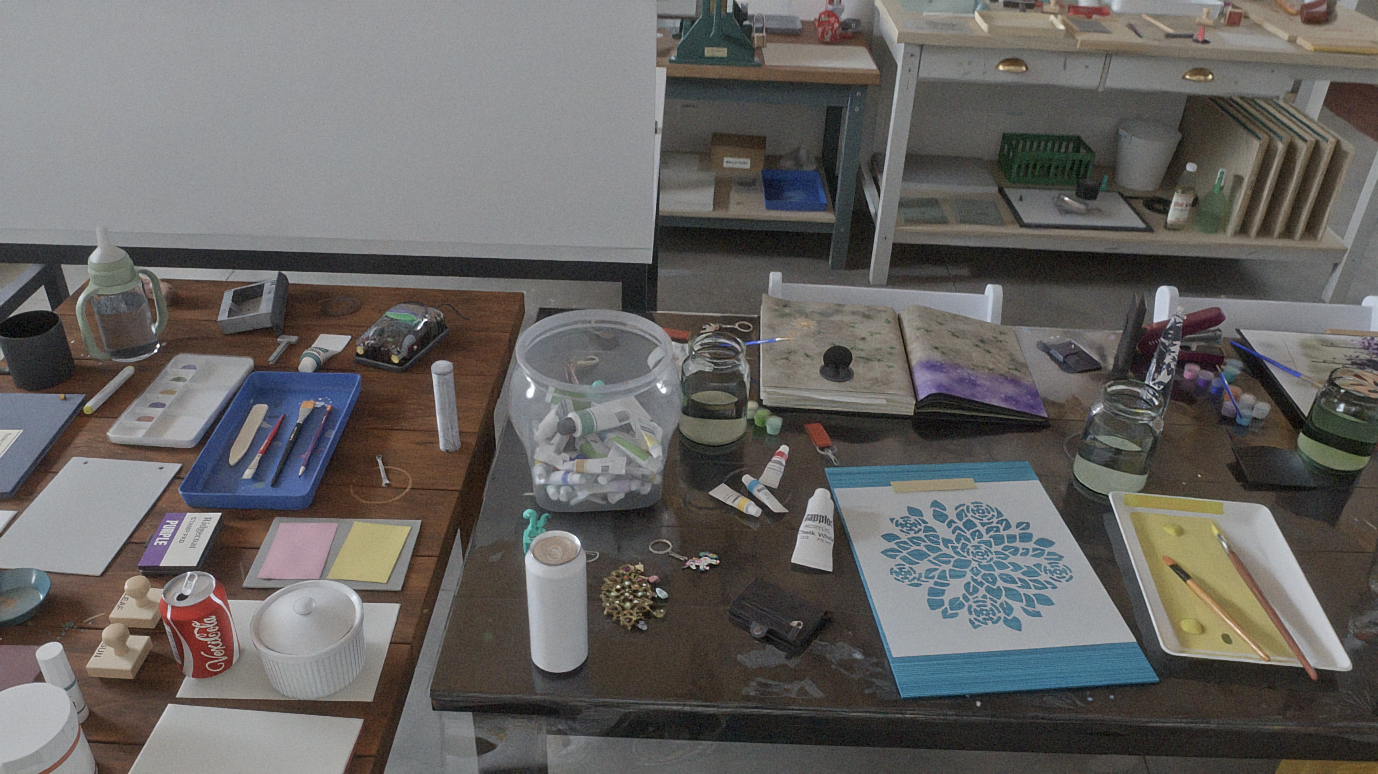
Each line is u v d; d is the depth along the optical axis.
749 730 1.289
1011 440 1.654
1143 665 1.261
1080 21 3.422
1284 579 1.392
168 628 1.115
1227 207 3.711
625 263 2.004
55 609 1.236
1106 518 1.501
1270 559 1.427
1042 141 4.226
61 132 1.849
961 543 1.435
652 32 1.760
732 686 1.220
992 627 1.305
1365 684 1.253
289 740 1.088
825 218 3.741
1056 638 1.292
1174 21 3.537
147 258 1.998
